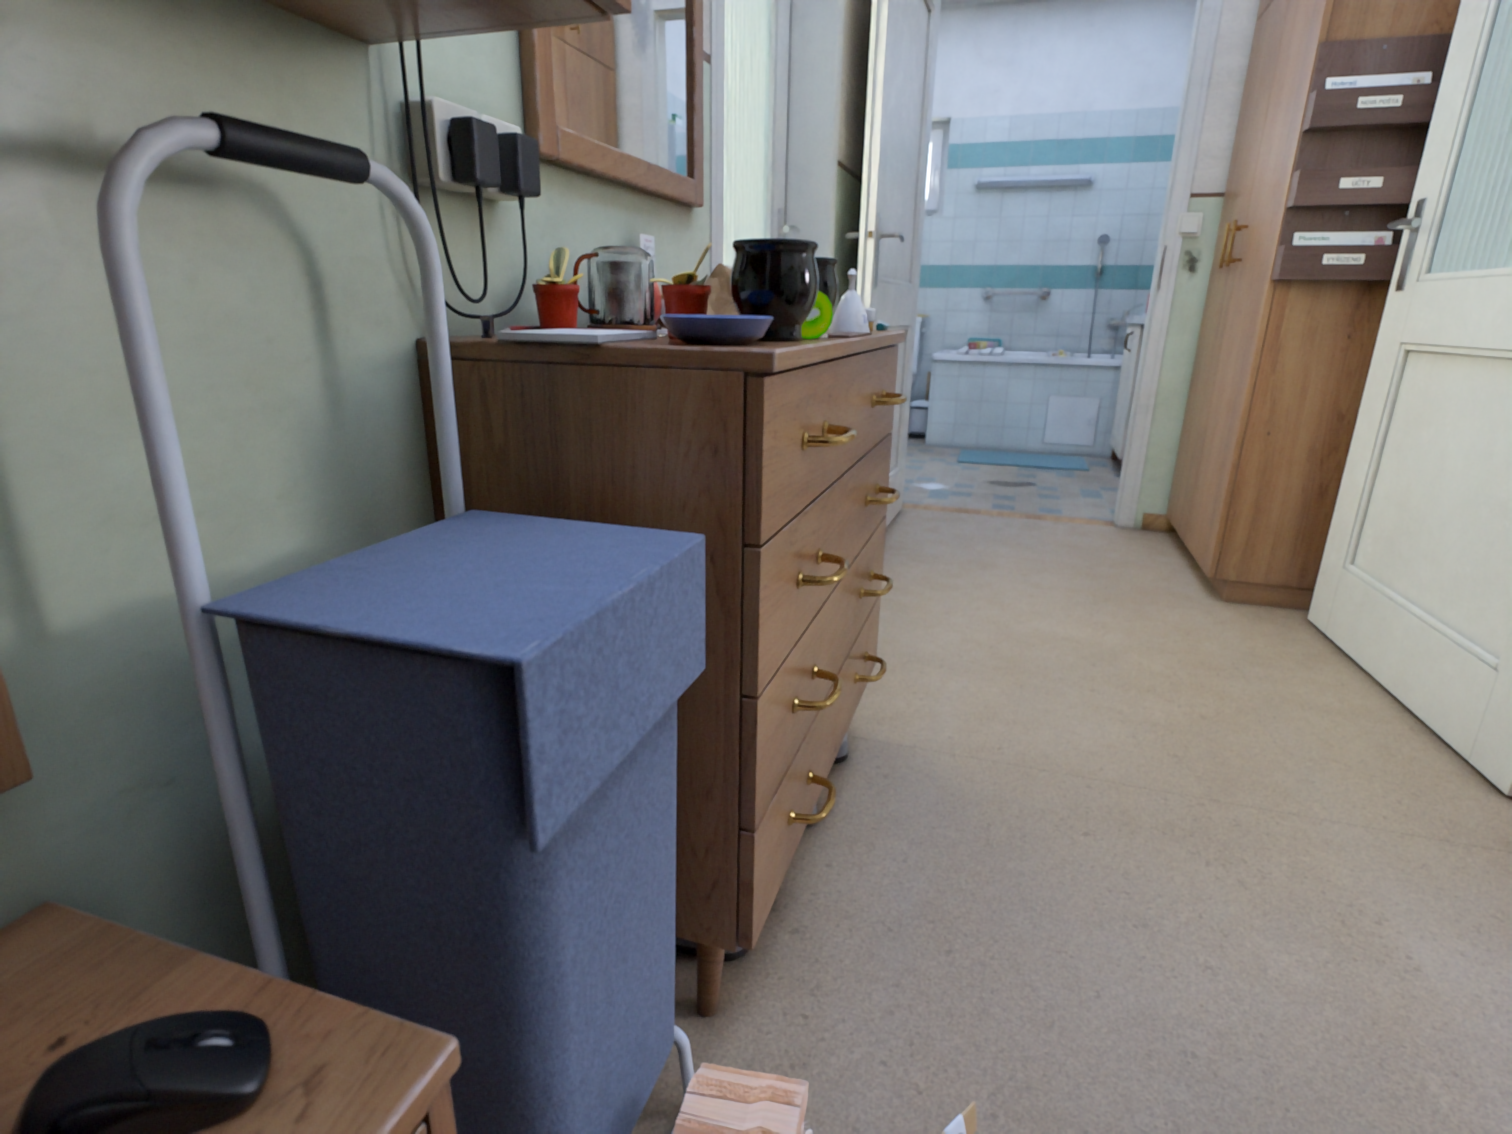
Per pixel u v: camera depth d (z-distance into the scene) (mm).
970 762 1548
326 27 663
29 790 516
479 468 819
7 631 495
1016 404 4953
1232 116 2777
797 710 954
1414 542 1841
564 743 490
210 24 572
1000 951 1092
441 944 536
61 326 504
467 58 826
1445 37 1917
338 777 517
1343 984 1047
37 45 476
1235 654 2065
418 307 799
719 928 897
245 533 643
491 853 497
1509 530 1536
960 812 1393
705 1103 668
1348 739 1657
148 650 580
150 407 470
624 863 634
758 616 771
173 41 549
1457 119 1799
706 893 888
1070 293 5304
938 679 1895
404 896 533
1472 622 1617
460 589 541
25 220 480
